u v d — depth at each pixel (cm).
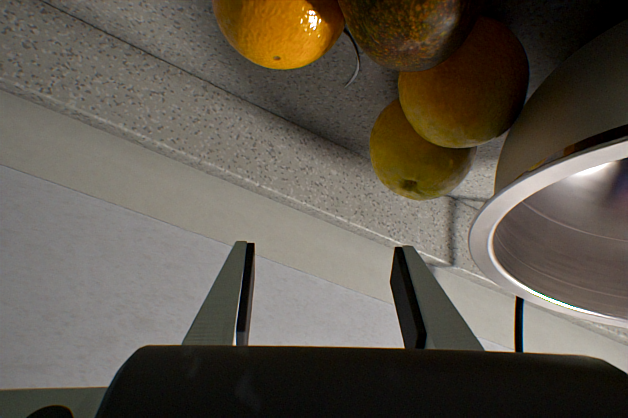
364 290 50.1
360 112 46.8
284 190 47.3
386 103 45.1
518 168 31.0
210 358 6.3
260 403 5.6
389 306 51.5
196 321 11.8
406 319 13.3
